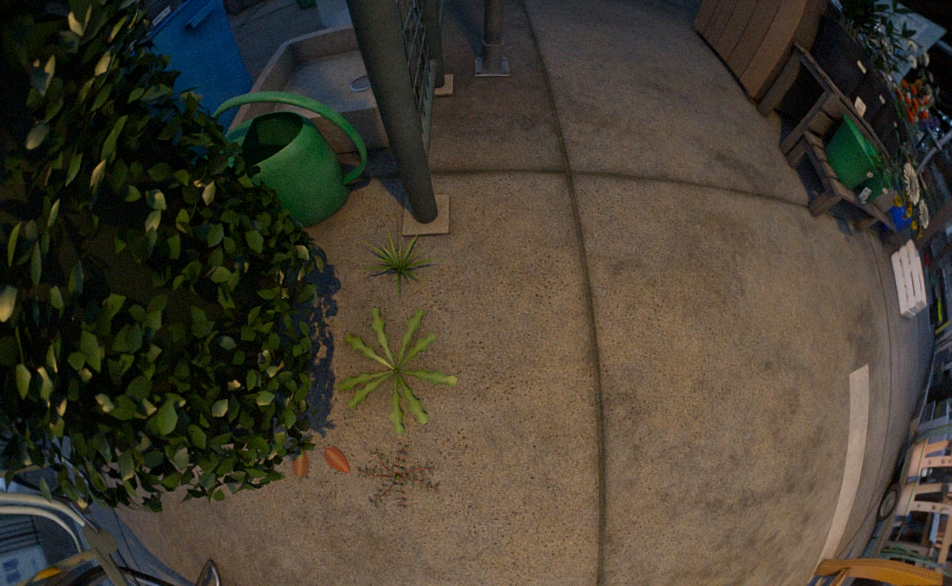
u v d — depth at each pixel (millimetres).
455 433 509
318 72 728
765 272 602
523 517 468
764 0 422
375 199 636
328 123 573
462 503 475
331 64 738
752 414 510
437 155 669
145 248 143
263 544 428
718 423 508
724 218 640
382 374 526
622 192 649
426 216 582
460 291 579
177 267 202
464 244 606
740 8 590
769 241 628
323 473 482
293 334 341
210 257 224
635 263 600
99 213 102
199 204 224
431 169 658
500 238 610
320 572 422
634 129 710
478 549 450
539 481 486
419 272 589
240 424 251
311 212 575
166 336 187
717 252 613
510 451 501
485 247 605
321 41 691
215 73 487
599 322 565
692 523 452
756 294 586
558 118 712
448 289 580
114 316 128
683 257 606
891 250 683
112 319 126
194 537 406
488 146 678
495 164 663
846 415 487
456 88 741
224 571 389
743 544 423
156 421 139
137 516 378
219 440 200
